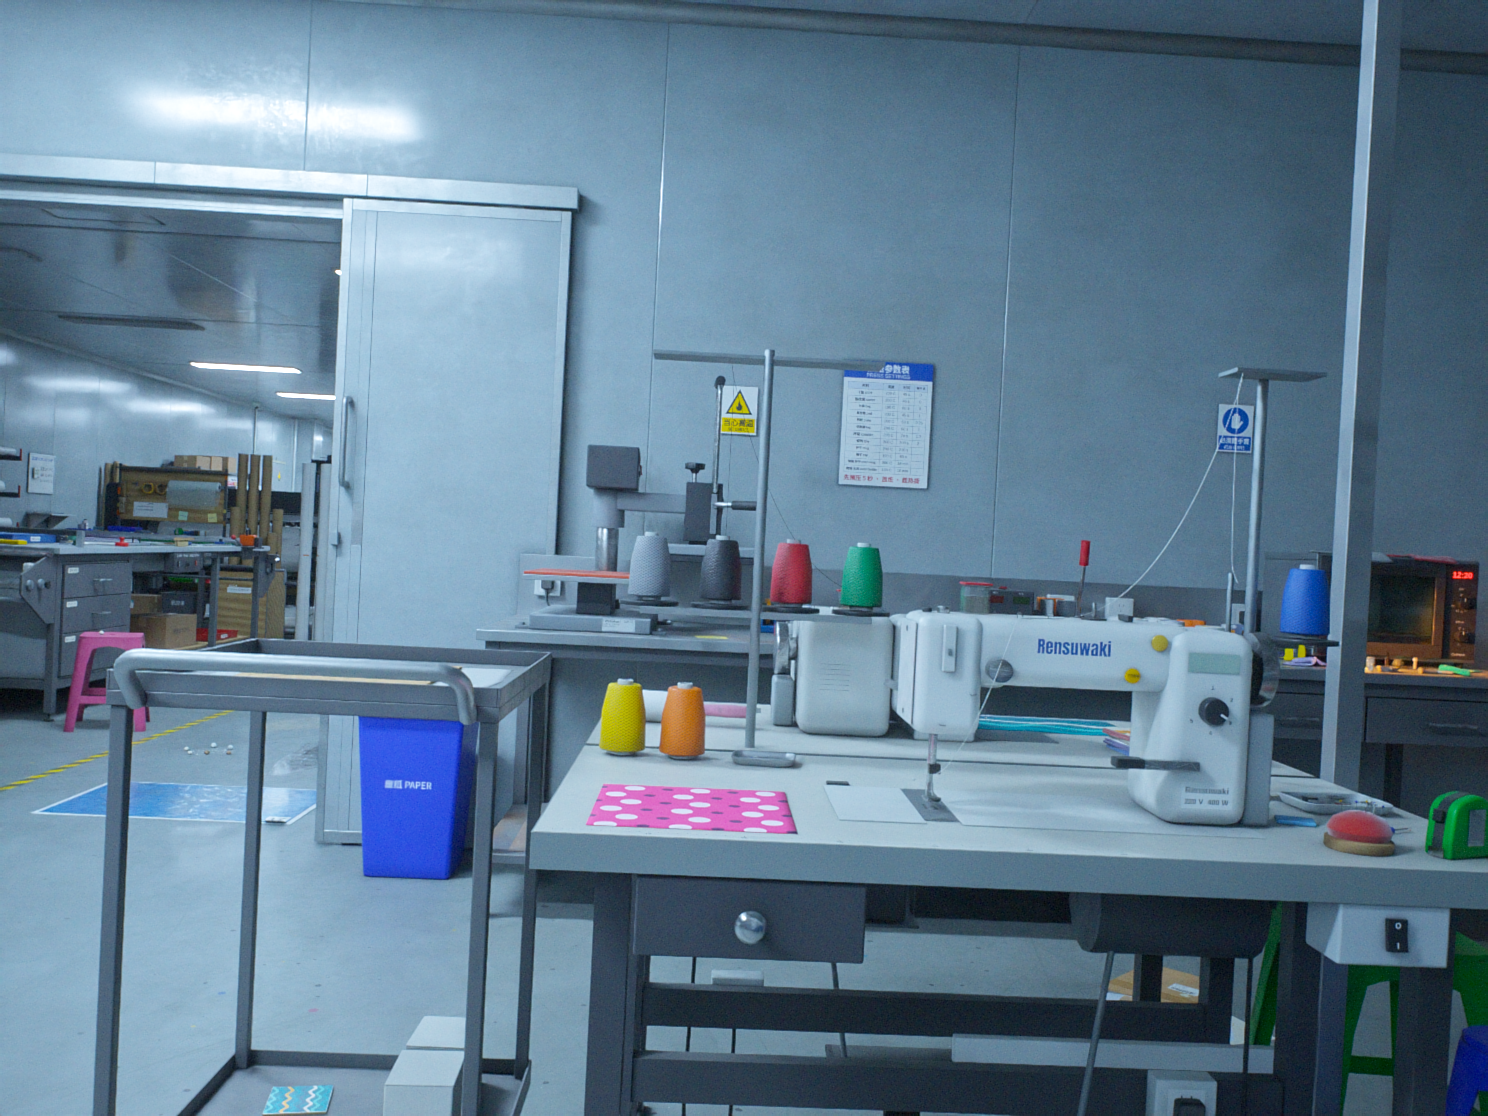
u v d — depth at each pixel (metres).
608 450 3.840
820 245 4.246
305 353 13.287
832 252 4.248
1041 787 1.685
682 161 4.227
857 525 4.264
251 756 2.104
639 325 4.230
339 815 4.166
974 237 4.262
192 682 1.601
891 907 2.238
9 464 12.827
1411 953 1.323
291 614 14.530
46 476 13.526
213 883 3.662
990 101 4.258
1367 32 1.874
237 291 9.880
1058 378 4.279
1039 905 3.875
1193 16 4.086
